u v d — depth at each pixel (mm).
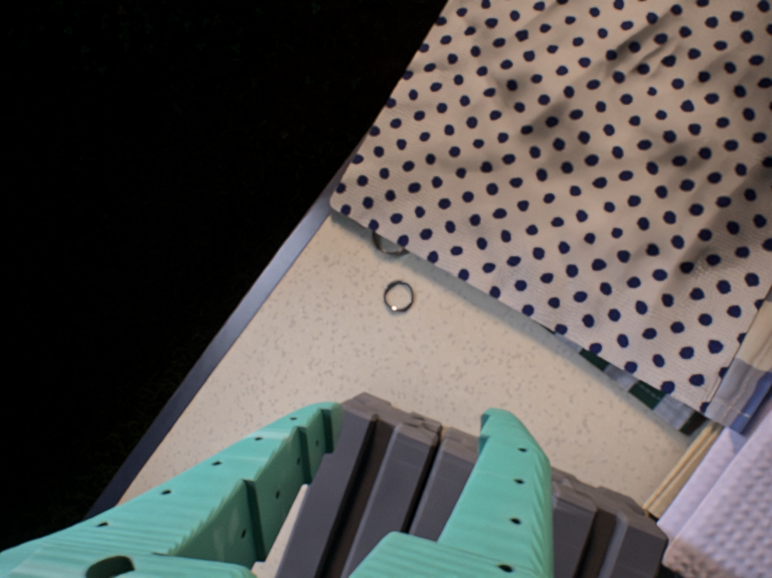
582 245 203
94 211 1076
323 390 221
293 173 998
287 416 101
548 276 205
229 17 1067
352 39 1007
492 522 65
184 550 61
